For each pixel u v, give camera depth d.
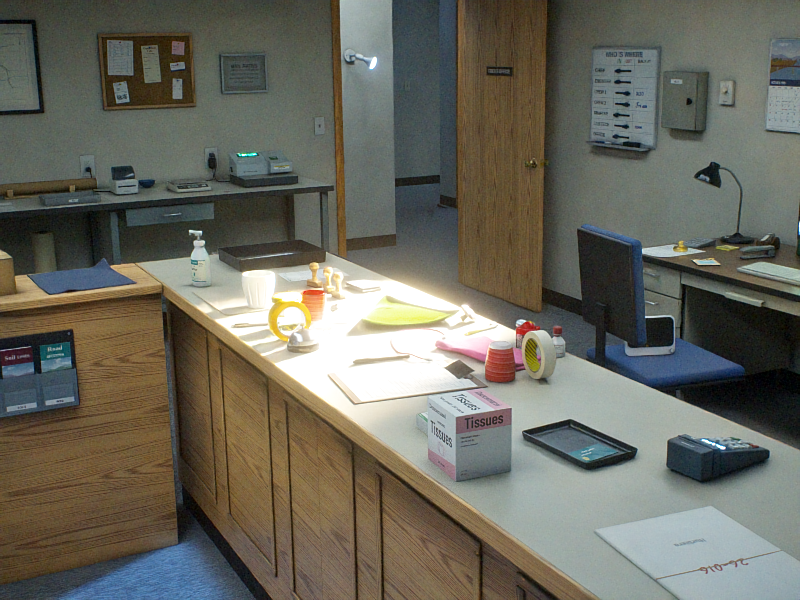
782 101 5.077
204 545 3.746
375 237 9.058
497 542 1.723
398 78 12.563
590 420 2.194
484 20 6.941
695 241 5.144
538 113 6.526
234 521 3.424
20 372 3.330
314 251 3.773
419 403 2.313
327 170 6.968
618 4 6.068
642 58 5.924
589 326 6.503
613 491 1.850
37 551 3.523
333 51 6.802
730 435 2.100
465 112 7.299
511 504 1.805
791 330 5.124
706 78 5.501
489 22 6.891
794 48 4.974
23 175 6.099
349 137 8.757
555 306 6.999
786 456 1.991
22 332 3.353
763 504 1.789
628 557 1.607
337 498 2.601
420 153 12.907
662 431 2.127
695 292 4.811
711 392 5.267
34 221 6.179
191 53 6.381
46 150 6.129
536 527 1.718
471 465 1.906
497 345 2.439
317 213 6.999
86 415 3.504
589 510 1.777
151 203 5.806
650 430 2.133
